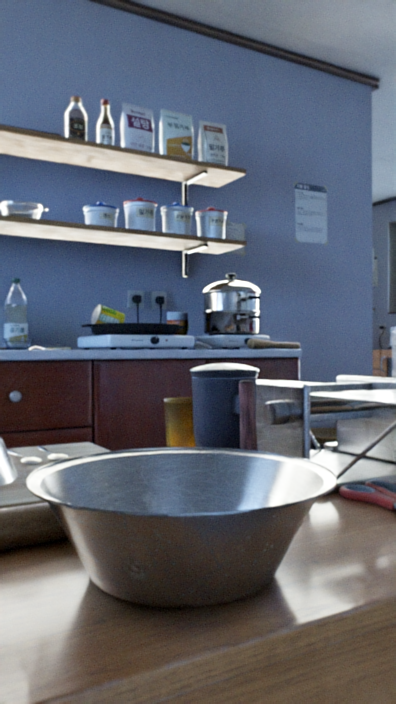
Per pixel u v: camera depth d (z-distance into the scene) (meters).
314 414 0.759
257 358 2.210
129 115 2.376
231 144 2.784
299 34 2.740
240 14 2.575
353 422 0.917
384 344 5.818
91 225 2.192
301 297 2.995
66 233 2.256
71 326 2.401
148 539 0.370
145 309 2.565
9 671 0.323
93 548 0.396
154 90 2.585
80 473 0.521
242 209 2.815
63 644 0.352
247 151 2.829
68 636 0.362
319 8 2.532
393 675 0.439
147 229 2.369
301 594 0.423
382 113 3.658
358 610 0.400
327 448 0.964
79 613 0.394
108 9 2.478
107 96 2.476
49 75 2.355
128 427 1.948
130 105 2.390
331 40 2.794
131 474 0.556
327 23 2.649
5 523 0.509
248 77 2.832
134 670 0.323
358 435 0.908
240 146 2.809
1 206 2.169
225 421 0.694
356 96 3.181
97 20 2.454
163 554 0.374
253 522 0.374
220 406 0.694
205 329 2.391
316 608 0.400
